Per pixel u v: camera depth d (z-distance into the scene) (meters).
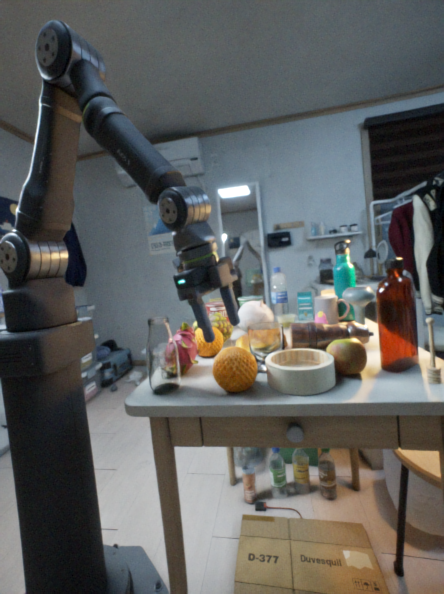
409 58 2.038
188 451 1.528
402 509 0.824
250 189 2.660
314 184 2.672
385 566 0.882
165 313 3.034
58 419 0.660
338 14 1.611
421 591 0.817
